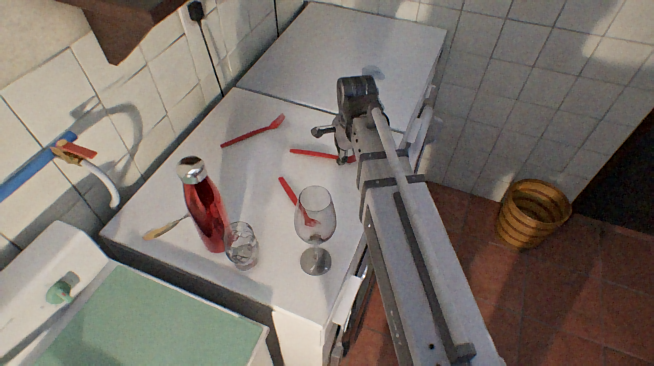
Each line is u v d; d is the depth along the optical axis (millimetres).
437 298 446
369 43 1400
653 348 1574
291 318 797
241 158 1047
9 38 652
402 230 526
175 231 902
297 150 1059
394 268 491
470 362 419
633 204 2016
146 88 956
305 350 929
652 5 1194
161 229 904
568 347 1572
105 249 996
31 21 675
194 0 996
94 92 824
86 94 808
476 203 2016
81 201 880
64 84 757
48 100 738
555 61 1413
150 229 905
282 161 1040
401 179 544
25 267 707
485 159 1852
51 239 743
